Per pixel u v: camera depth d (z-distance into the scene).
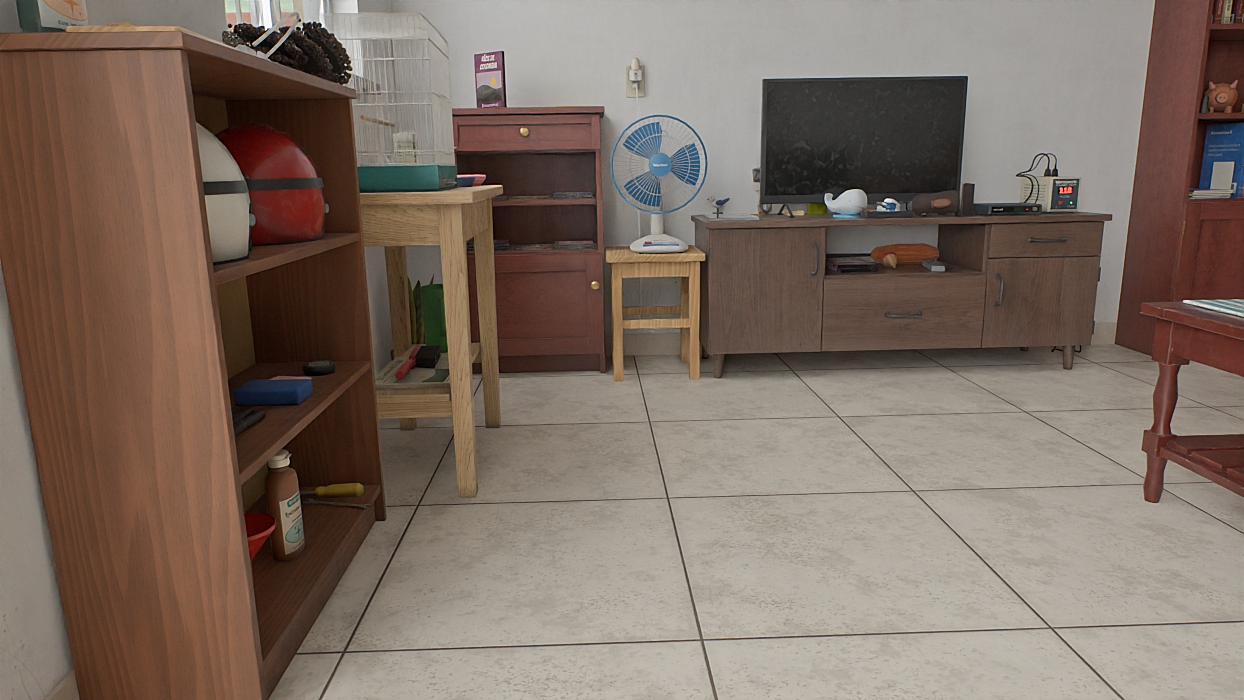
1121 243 3.240
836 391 2.694
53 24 0.974
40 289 0.969
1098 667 1.206
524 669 1.226
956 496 1.832
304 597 1.280
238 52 1.051
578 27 2.998
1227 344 1.542
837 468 2.013
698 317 2.822
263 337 1.659
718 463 2.061
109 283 0.970
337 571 1.487
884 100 2.854
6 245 0.957
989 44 3.059
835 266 2.883
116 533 1.038
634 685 1.183
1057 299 2.813
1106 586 1.435
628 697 1.157
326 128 1.575
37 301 0.972
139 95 0.926
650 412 2.499
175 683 1.086
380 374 1.959
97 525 1.035
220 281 1.011
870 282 2.779
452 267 1.758
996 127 3.126
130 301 0.975
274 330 1.657
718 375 2.878
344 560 1.530
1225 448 1.685
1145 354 3.128
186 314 0.981
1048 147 3.149
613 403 2.601
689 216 3.160
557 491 1.900
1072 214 2.762
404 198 1.693
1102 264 3.255
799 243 2.742
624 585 1.467
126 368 0.993
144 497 1.029
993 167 3.158
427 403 1.829
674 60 3.034
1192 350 1.633
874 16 3.024
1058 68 3.086
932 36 3.046
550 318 2.920
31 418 1.002
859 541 1.622
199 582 1.056
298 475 1.725
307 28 1.475
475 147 2.776
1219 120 3.030
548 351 2.938
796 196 2.916
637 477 1.977
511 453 2.160
